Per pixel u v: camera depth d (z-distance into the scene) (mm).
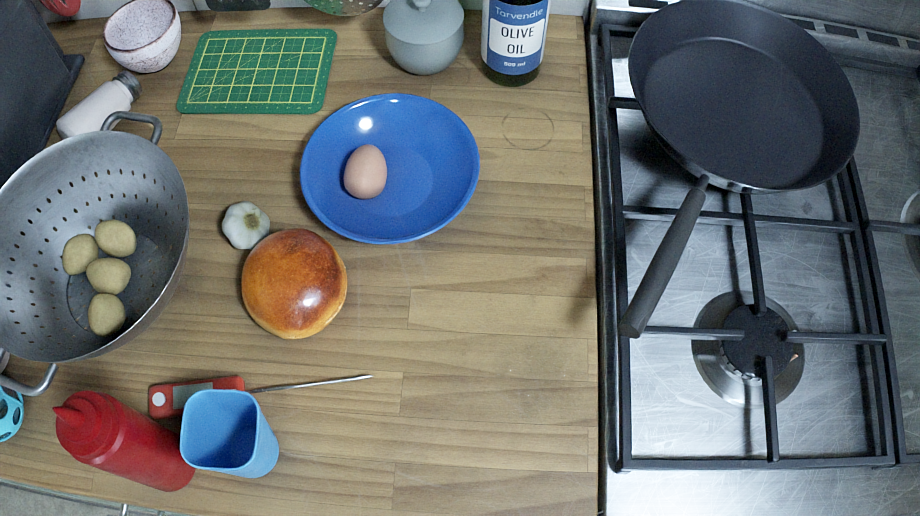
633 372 632
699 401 619
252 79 776
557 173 718
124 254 665
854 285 666
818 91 705
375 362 635
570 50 791
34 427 606
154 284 670
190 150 739
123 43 771
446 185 695
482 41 732
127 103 741
